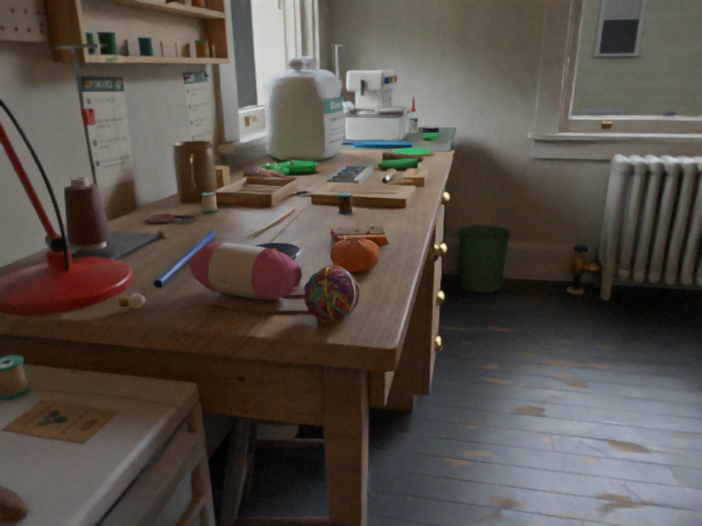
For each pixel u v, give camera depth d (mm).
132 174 1160
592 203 2660
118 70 1096
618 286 2713
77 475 466
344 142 2043
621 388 1860
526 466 1503
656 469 1487
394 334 596
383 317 636
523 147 2639
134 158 1165
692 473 1471
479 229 2773
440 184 1345
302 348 585
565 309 2463
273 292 649
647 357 2055
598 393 1833
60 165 957
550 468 1494
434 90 2636
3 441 510
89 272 720
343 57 2670
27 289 675
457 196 2780
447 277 2848
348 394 616
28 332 654
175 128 1318
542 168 2653
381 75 1959
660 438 1610
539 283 2760
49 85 921
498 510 1355
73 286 683
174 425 557
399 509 1361
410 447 1582
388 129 1995
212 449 1563
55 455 490
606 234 2537
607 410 1743
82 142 1007
